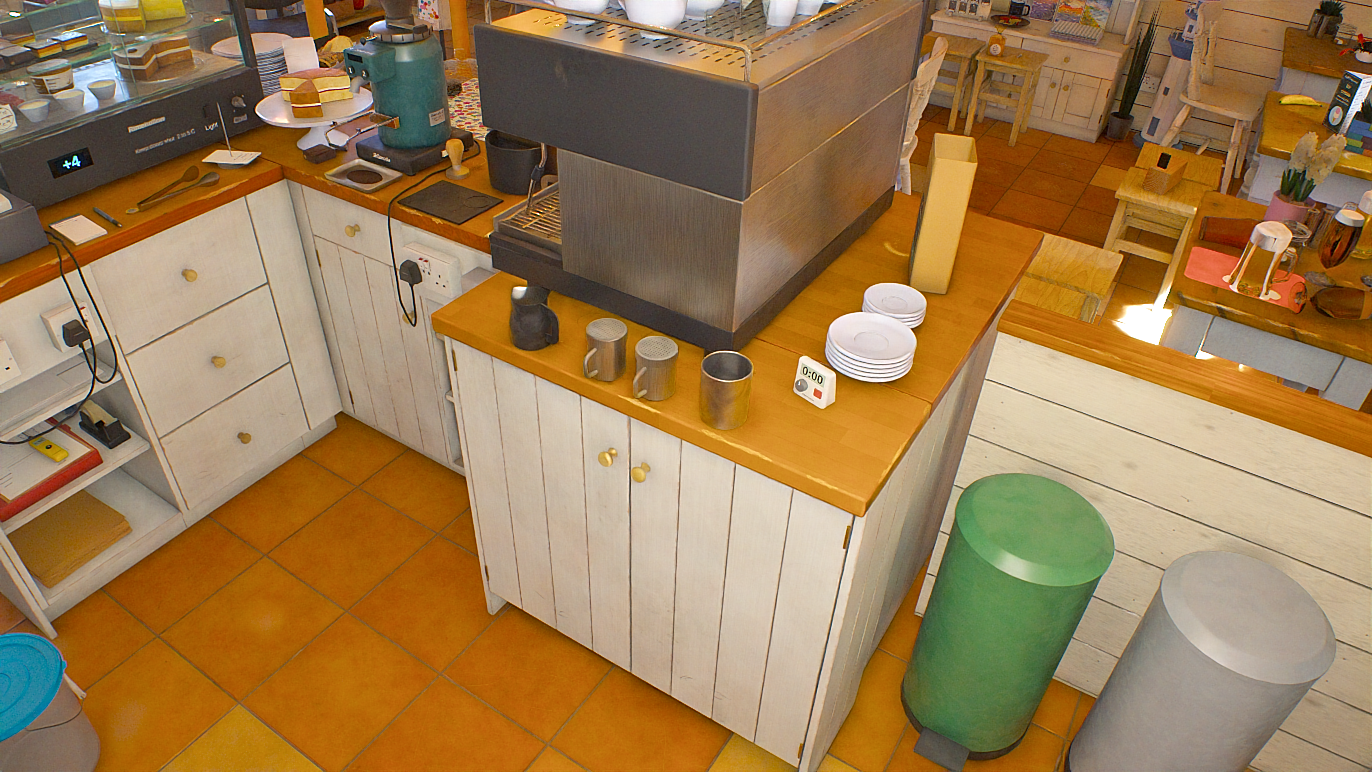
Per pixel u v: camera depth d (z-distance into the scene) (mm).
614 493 1707
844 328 1601
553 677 2129
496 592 2188
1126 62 5024
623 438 1607
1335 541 1597
